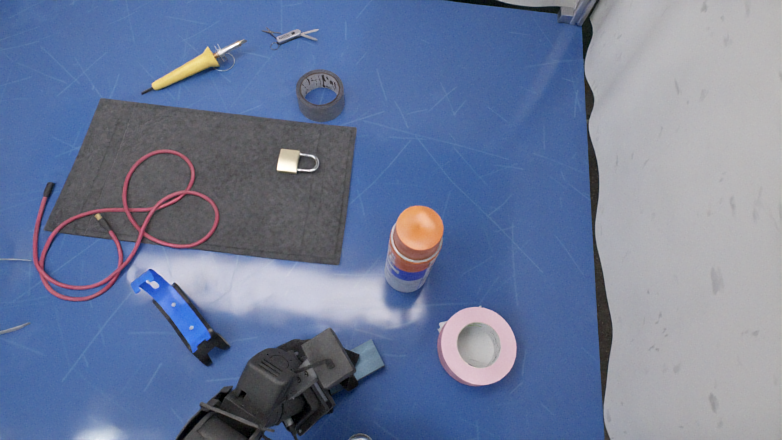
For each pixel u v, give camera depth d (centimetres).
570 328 91.7
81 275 90.5
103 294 89.4
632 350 82.4
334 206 97.8
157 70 108.0
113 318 87.9
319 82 106.9
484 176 102.6
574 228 99.3
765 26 61.2
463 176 102.3
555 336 91.0
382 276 93.4
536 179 103.0
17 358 84.7
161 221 94.7
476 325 88.8
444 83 110.9
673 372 69.5
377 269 93.9
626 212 87.8
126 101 104.2
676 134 76.5
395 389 86.0
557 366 89.0
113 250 92.5
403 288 89.4
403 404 85.1
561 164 104.7
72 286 89.0
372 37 114.6
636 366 79.6
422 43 114.8
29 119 101.8
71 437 80.7
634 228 85.2
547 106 110.0
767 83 58.7
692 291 69.9
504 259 96.0
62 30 110.5
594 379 88.5
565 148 106.2
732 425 57.4
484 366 88.2
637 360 79.8
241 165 100.1
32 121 101.7
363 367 84.6
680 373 67.9
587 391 87.6
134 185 97.2
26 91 104.2
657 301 78.3
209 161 100.0
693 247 70.2
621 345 87.0
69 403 82.5
